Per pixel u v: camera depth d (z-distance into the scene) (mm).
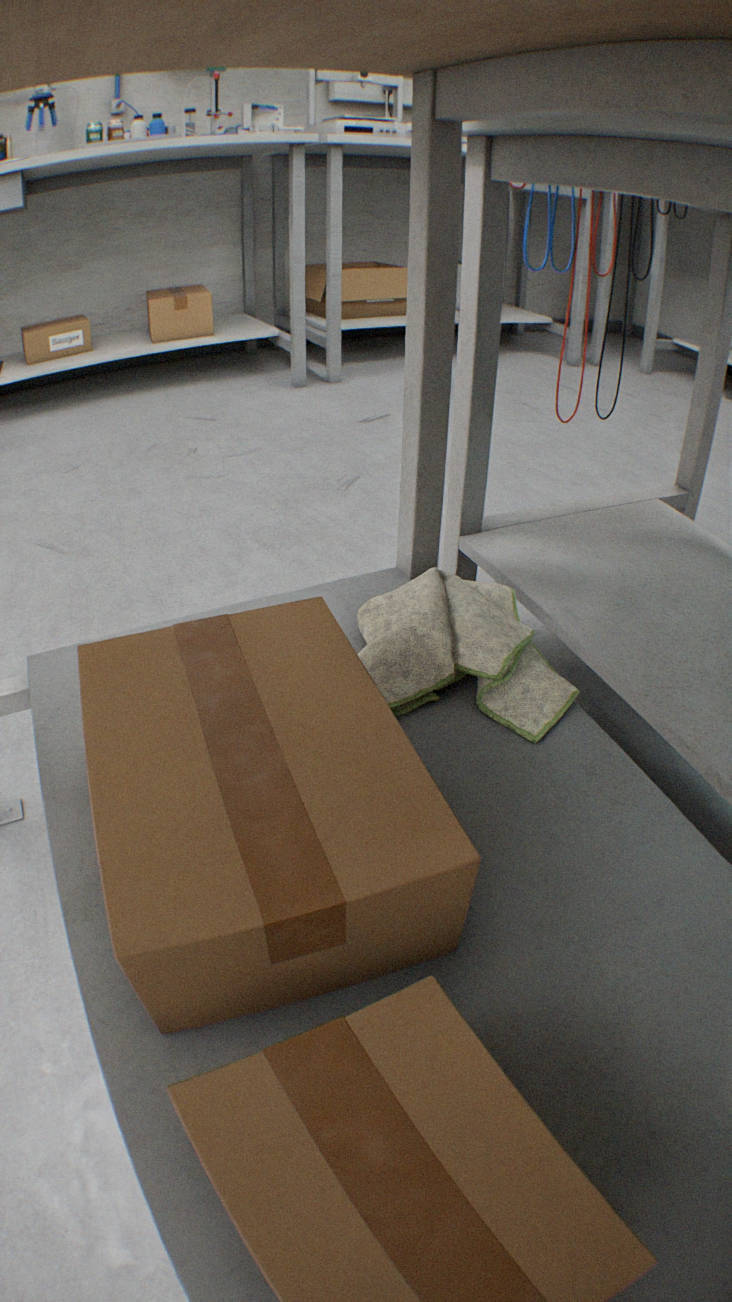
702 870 516
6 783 867
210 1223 298
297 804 432
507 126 570
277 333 2314
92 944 462
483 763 625
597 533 993
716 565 931
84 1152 484
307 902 373
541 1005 430
